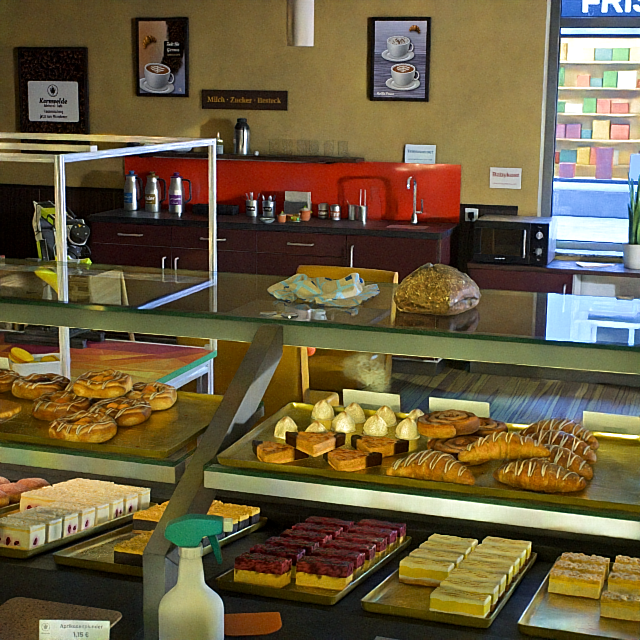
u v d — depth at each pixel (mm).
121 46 8535
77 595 2214
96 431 2124
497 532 2769
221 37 8297
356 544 2515
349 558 2393
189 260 8074
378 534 2639
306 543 2490
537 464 1916
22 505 2773
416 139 8012
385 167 8100
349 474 1961
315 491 1984
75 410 2271
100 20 8547
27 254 9069
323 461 2052
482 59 7786
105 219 8207
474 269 7668
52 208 4298
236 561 2327
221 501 2947
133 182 8500
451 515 1919
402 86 7955
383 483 1951
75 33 8624
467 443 2073
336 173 8212
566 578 2393
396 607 2170
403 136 8035
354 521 2826
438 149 7980
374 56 7975
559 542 2714
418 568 2395
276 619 2122
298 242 7815
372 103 8059
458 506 1913
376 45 7958
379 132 8080
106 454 2120
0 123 8941
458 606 2155
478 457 1961
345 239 7714
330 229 7731
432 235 7534
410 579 2400
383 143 8085
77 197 8854
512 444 1948
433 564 2398
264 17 8178
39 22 8695
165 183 8424
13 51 8801
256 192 8413
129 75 8556
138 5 8439
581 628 2163
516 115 7785
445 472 1927
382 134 8076
